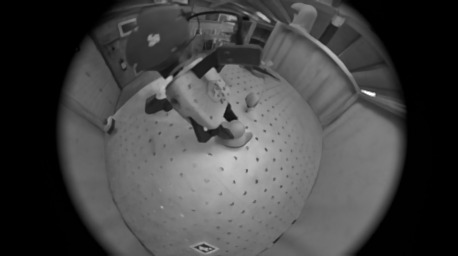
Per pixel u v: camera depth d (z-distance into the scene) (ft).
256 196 0.714
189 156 0.751
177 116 0.883
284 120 1.285
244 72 1.672
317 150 1.295
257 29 2.434
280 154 0.995
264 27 1.831
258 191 0.744
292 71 2.014
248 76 1.618
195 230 0.364
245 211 0.613
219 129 0.549
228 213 0.575
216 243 0.291
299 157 1.058
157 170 0.581
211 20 3.413
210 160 0.788
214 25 4.513
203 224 0.443
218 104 0.466
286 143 1.095
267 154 0.952
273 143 1.036
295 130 1.273
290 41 1.144
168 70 0.240
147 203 0.324
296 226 0.380
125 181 0.276
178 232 0.266
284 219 0.558
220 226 0.469
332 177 0.561
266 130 1.093
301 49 1.092
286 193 0.778
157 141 0.703
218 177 0.736
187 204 0.528
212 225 0.459
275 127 1.159
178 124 0.850
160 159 0.642
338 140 0.882
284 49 1.580
